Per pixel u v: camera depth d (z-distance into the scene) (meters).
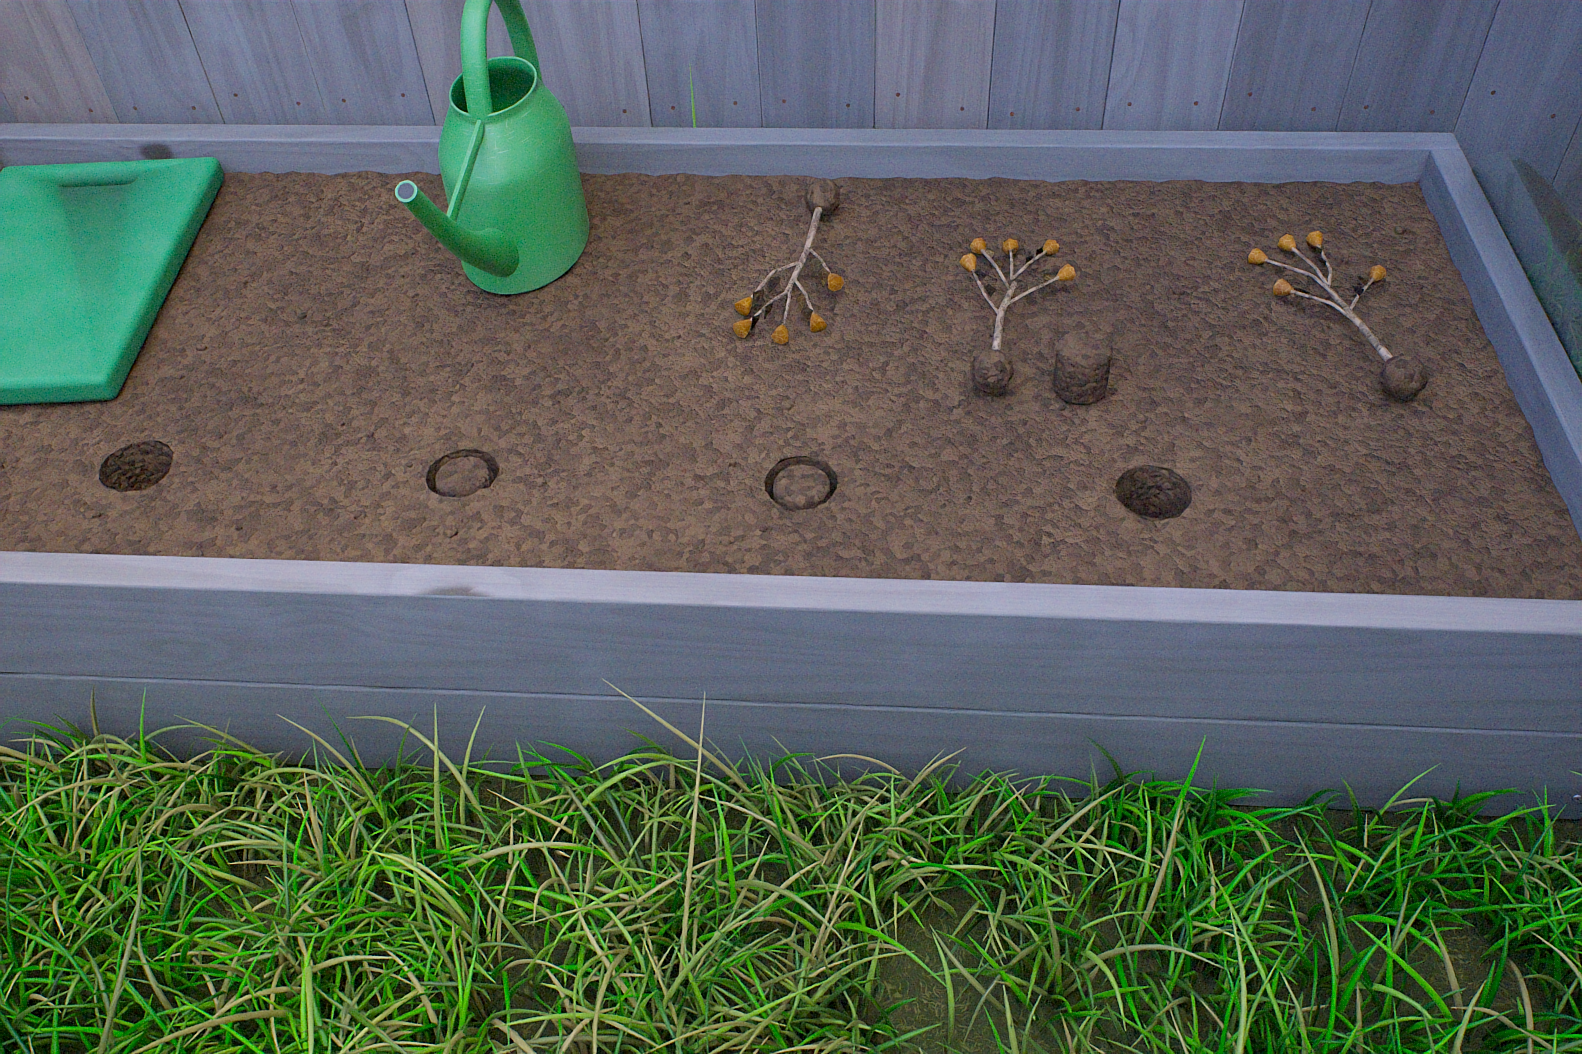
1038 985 1.195
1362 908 1.236
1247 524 1.255
